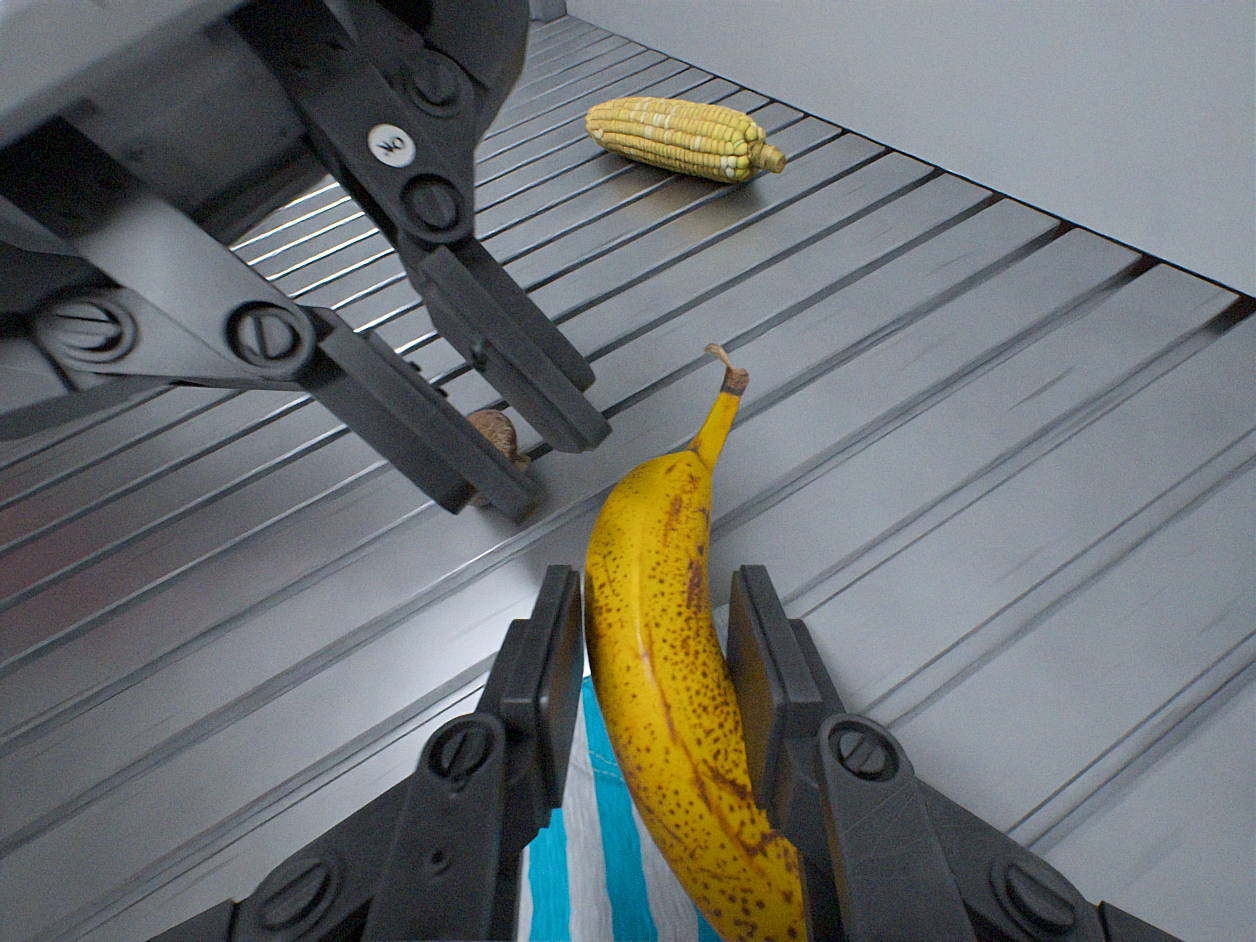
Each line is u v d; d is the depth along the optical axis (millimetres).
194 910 165
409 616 224
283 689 215
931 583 180
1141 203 240
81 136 57
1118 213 249
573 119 473
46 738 210
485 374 94
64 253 73
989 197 298
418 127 69
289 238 437
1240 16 186
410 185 71
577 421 78
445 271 70
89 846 182
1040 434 211
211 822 179
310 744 188
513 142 465
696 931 123
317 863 56
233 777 187
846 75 344
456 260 70
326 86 65
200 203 78
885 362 240
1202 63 200
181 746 207
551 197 392
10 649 240
